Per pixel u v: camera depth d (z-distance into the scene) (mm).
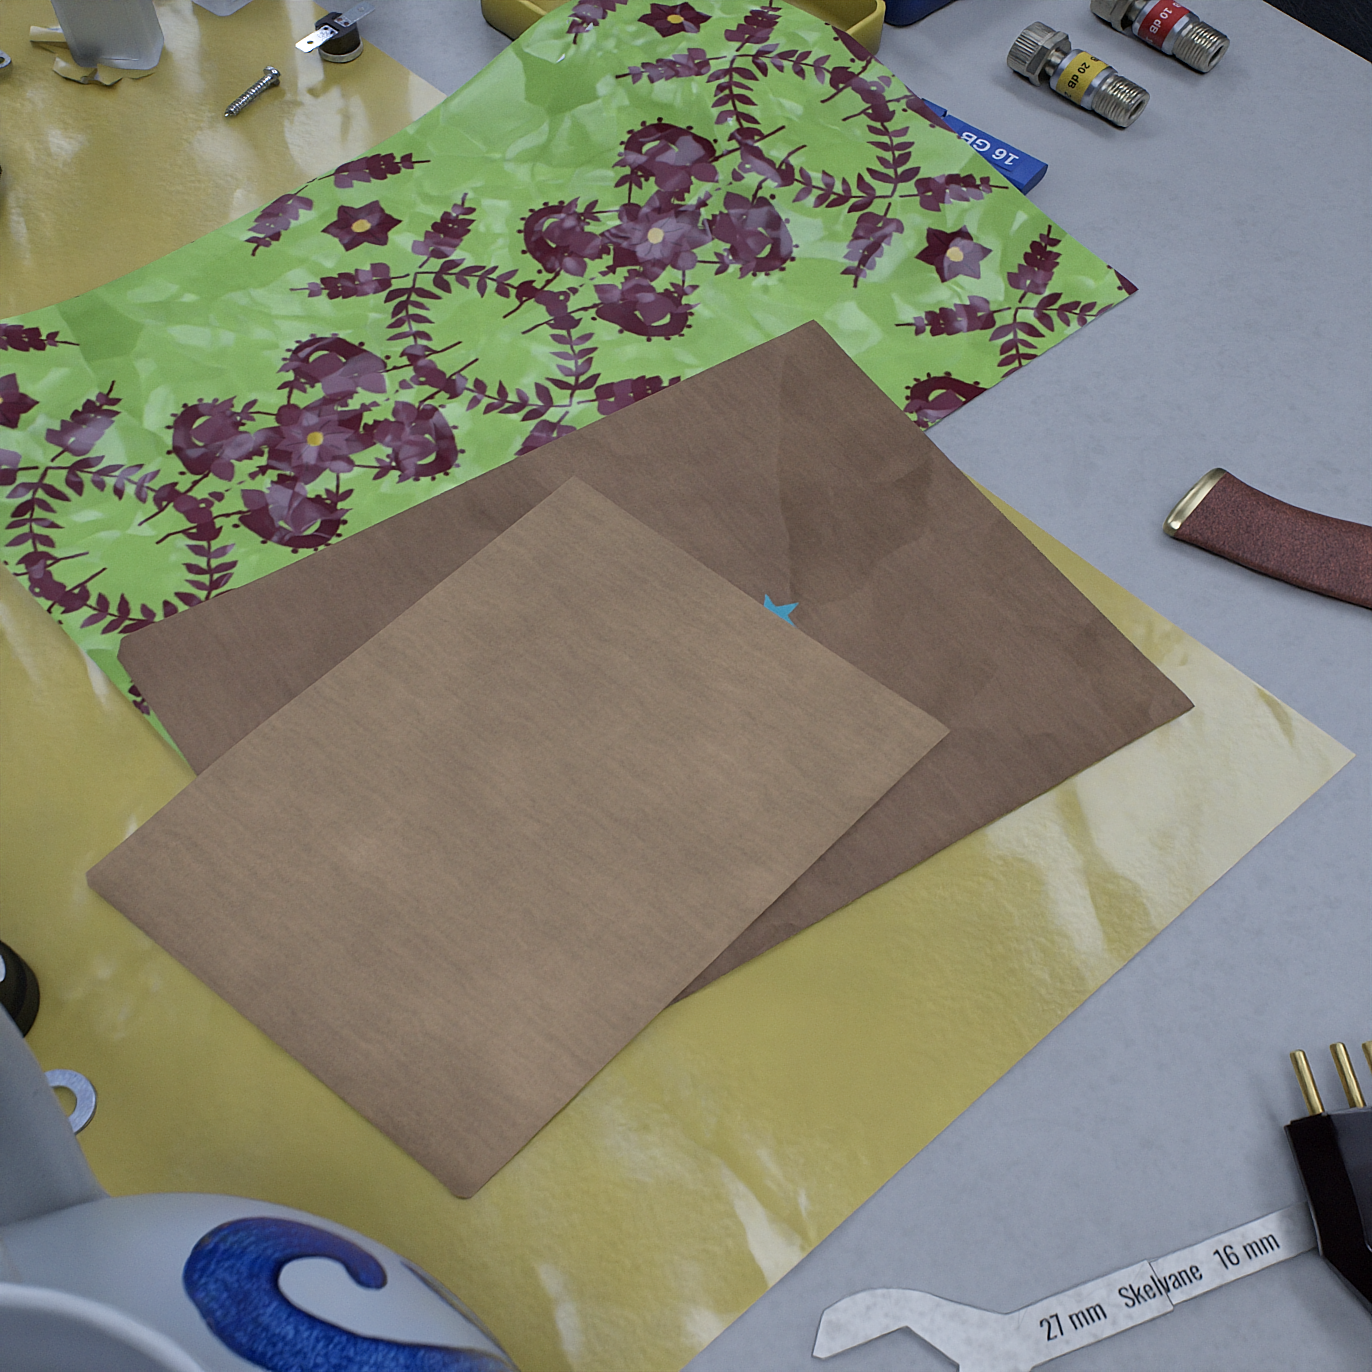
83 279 608
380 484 567
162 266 609
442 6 677
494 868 502
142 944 493
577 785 516
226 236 616
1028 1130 474
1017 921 501
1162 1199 465
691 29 639
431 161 633
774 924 497
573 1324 447
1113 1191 466
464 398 584
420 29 671
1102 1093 479
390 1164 465
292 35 666
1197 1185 467
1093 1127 474
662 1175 464
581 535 556
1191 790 522
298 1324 289
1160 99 660
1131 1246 460
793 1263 454
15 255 612
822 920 500
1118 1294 451
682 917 496
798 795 515
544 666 534
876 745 523
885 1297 449
